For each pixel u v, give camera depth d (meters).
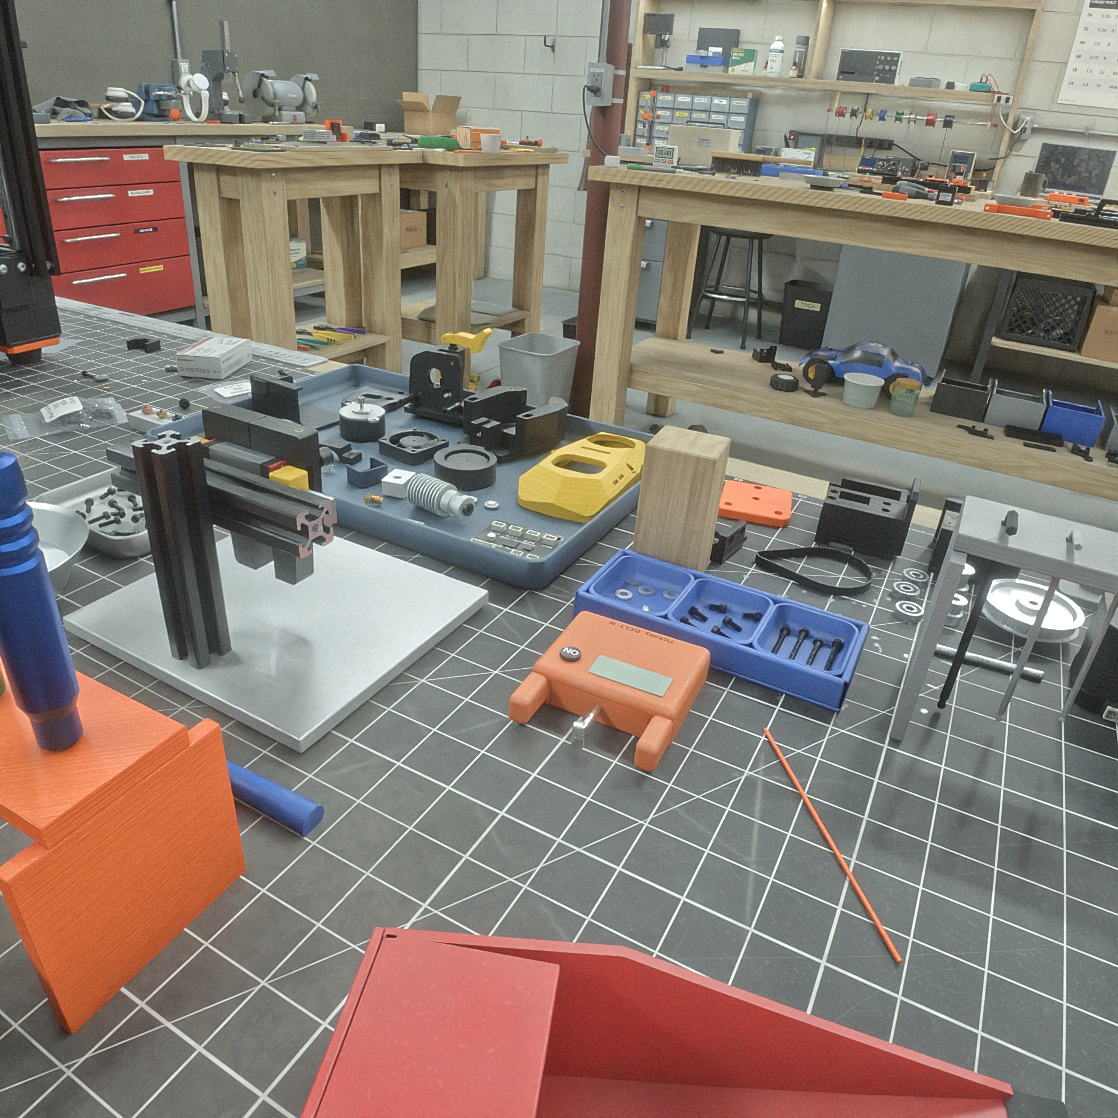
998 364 4.168
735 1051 0.219
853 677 0.413
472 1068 0.174
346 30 4.483
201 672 0.365
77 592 0.434
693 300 4.684
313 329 2.715
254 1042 0.233
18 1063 0.220
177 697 0.365
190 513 0.344
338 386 0.751
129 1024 0.234
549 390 2.702
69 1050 0.225
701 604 0.456
